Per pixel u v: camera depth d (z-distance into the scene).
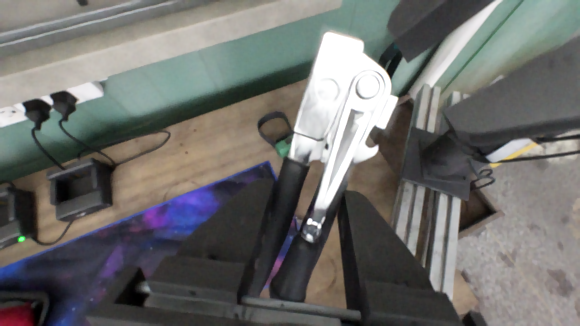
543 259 1.239
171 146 0.516
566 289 1.184
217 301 0.087
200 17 0.391
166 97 0.566
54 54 0.354
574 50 0.073
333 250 0.434
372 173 0.496
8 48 0.344
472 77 1.343
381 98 0.134
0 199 0.424
